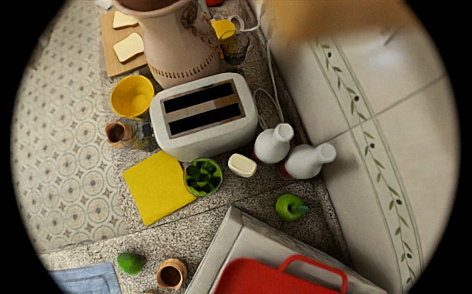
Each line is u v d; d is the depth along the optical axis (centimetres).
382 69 25.9
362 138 35.0
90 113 161.1
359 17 5.6
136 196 59.4
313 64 43.3
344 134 40.2
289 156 45.0
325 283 31.6
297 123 59.4
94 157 153.2
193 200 58.9
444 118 18.7
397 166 28.4
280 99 65.8
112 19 72.2
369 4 5.0
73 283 54.0
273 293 31.0
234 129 44.5
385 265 36.4
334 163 47.7
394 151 28.3
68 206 144.9
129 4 33.9
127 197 59.8
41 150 154.4
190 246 56.9
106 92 67.1
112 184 148.9
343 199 48.1
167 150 45.1
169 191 59.7
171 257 56.2
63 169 151.1
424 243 25.1
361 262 46.3
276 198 59.8
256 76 68.1
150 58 44.2
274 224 58.2
